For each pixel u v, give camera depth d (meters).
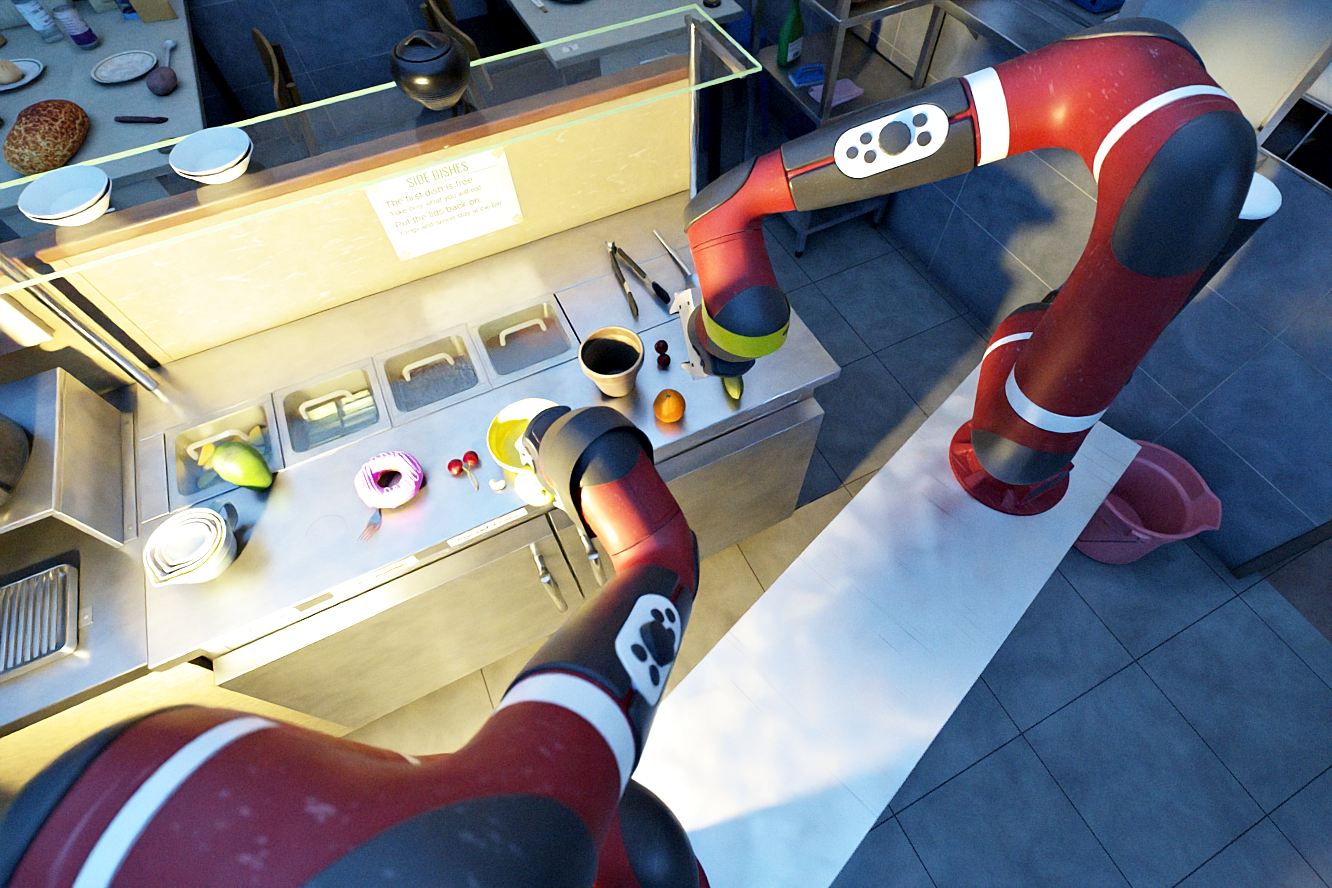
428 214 1.250
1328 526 1.592
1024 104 0.607
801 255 2.611
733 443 1.300
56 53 2.141
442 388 1.259
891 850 1.526
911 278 2.545
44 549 1.053
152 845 0.242
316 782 0.269
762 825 0.891
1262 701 1.692
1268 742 1.640
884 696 0.980
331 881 0.234
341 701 1.342
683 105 1.325
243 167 0.898
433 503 1.066
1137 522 1.964
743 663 1.009
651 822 0.593
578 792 0.311
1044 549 1.104
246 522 1.052
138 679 1.008
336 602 1.131
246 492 1.082
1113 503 2.000
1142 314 0.588
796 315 1.281
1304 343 1.491
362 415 1.216
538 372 1.212
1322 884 1.480
